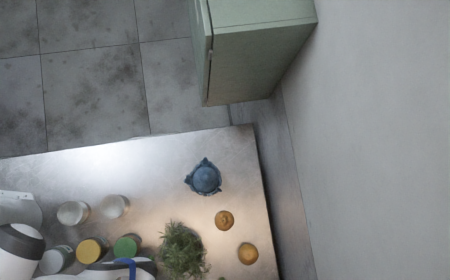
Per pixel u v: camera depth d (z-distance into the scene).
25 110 2.179
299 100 0.870
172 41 2.329
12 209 1.129
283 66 0.901
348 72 0.599
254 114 1.448
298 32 0.720
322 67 0.704
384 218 0.550
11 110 2.172
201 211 1.328
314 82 0.757
